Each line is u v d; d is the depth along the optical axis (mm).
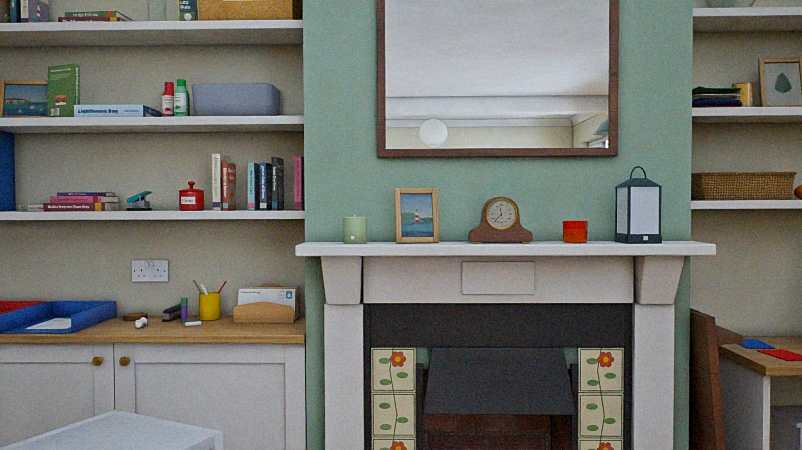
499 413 2141
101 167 2599
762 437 2121
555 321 2189
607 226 2199
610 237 2200
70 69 2402
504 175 2202
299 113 2572
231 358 2254
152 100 2585
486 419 2533
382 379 2219
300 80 2568
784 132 2528
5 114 2456
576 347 2214
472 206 2208
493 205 2076
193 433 1430
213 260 2600
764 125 2529
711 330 2082
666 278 2095
